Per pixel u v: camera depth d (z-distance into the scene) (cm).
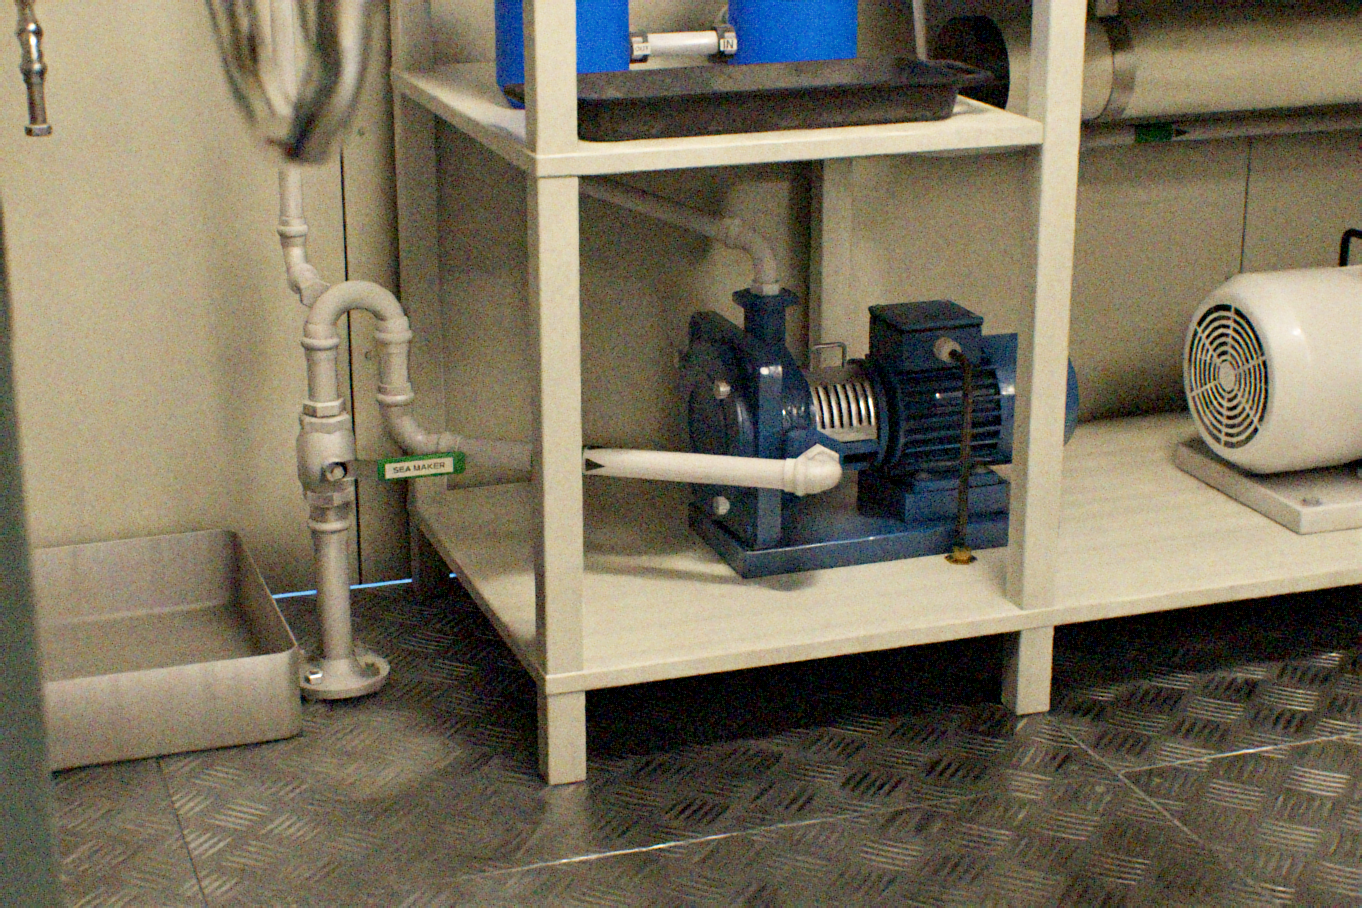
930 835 208.8
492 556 245.0
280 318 256.1
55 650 249.4
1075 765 221.9
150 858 205.2
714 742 227.7
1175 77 251.0
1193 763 222.6
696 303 271.4
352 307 229.4
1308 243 296.2
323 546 235.4
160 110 245.4
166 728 223.9
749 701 237.0
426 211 251.6
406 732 230.2
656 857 205.0
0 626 100.4
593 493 264.5
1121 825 210.5
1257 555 244.3
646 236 267.0
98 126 243.8
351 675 238.8
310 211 253.7
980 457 247.4
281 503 262.4
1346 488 255.4
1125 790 217.2
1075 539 249.2
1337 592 265.2
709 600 232.7
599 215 264.4
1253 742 227.1
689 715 233.8
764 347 232.8
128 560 257.1
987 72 217.6
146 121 245.3
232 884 200.6
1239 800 215.0
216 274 252.4
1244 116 287.7
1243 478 259.1
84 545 255.0
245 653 248.4
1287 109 289.4
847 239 268.7
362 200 255.1
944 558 243.7
